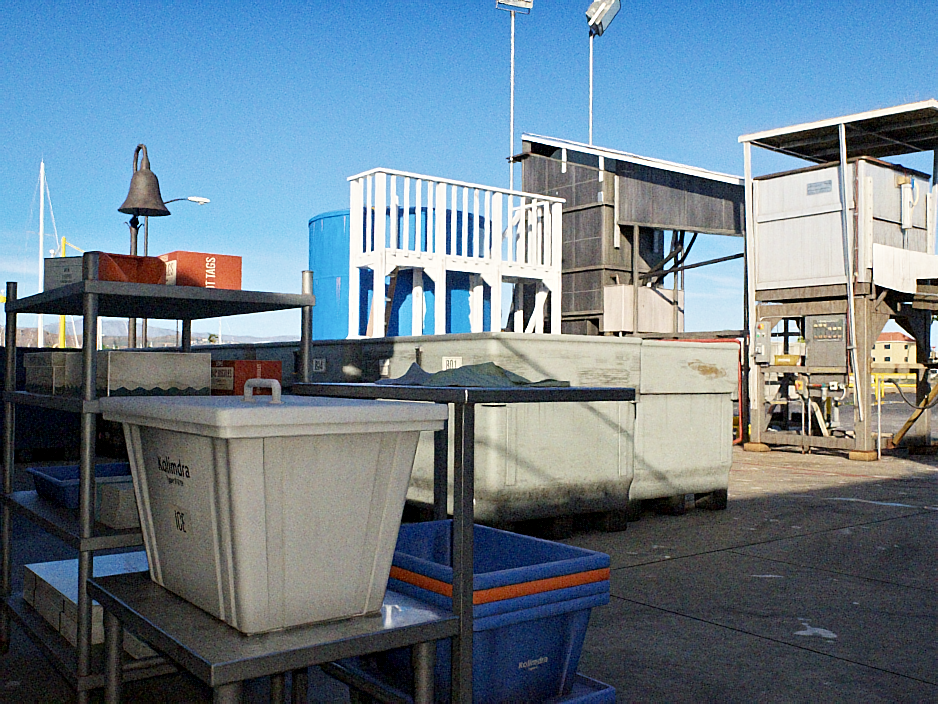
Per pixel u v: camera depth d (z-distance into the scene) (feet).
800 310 33.102
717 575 13.036
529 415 15.171
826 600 11.639
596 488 16.141
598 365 16.043
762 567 13.608
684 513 18.848
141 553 9.684
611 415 16.329
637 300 40.943
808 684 8.461
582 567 6.570
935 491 22.862
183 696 8.001
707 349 18.878
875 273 31.152
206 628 5.343
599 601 6.673
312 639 5.143
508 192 36.807
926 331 33.749
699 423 18.818
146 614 5.638
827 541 15.800
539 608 6.307
